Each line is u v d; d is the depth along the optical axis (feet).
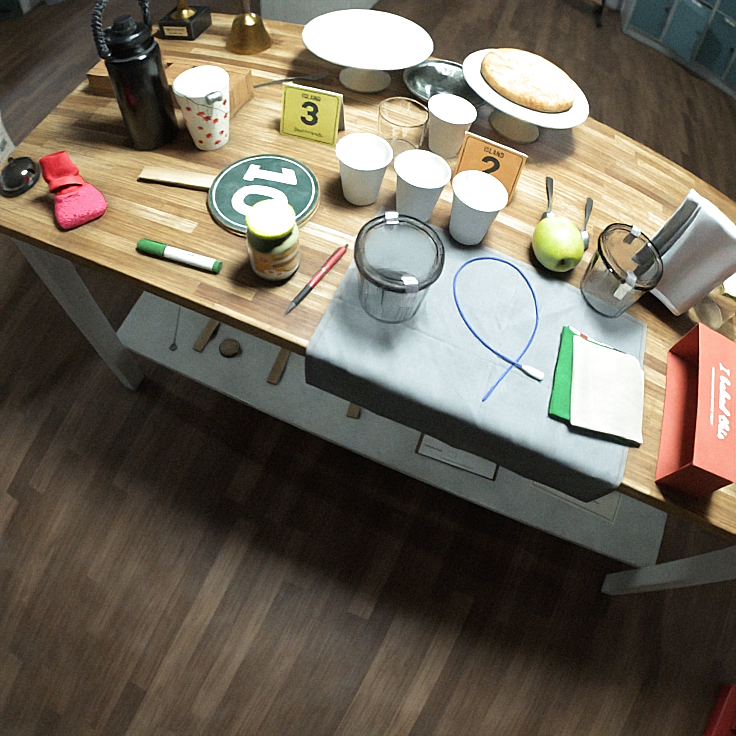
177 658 4.342
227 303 2.328
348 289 2.339
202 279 2.384
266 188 2.548
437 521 4.828
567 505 4.133
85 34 8.724
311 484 5.012
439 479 4.283
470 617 4.434
